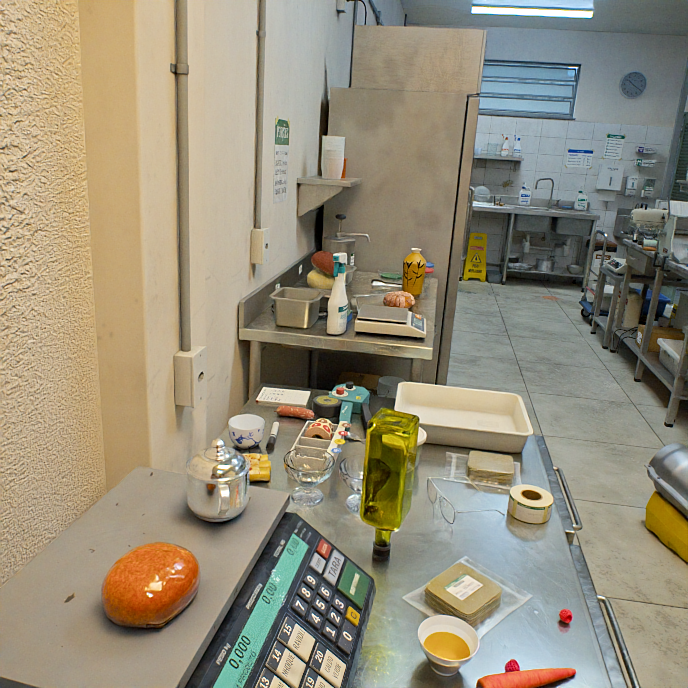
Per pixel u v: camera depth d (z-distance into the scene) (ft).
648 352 14.075
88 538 2.677
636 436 11.283
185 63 3.669
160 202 3.707
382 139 9.441
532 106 24.087
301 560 2.888
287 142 7.770
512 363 14.921
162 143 3.646
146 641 2.145
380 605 3.400
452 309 10.039
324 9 9.066
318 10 8.691
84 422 3.735
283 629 2.495
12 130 2.833
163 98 3.593
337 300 6.353
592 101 23.488
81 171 3.421
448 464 5.011
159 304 3.847
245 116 6.082
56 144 3.171
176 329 4.150
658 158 23.663
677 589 7.196
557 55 23.226
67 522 3.657
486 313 19.568
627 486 9.488
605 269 17.009
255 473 4.532
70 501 3.667
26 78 2.885
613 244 23.569
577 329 18.387
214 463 2.759
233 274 6.245
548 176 24.510
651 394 13.437
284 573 2.751
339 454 5.065
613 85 23.210
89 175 3.476
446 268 9.855
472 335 17.055
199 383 4.272
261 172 6.570
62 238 3.315
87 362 3.699
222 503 2.635
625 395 13.283
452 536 4.062
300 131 8.414
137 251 3.563
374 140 9.464
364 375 10.092
